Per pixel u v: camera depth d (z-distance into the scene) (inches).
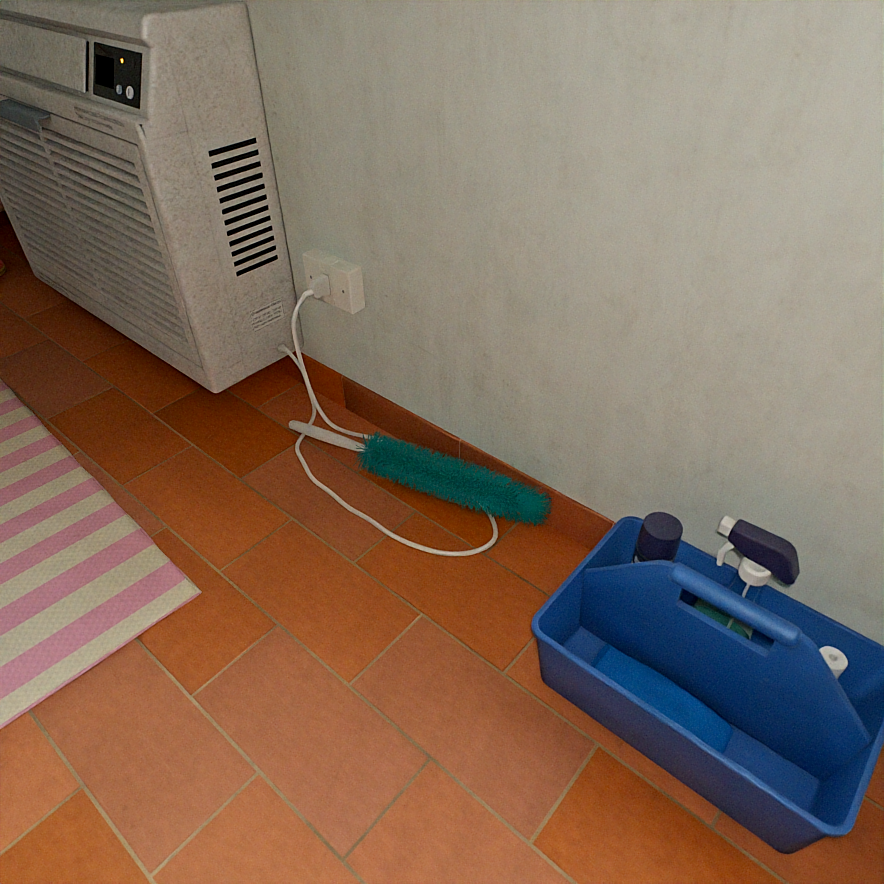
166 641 37.73
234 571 41.49
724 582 35.78
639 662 35.29
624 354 33.51
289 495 46.52
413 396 47.36
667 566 31.03
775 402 29.46
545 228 32.83
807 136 23.58
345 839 29.93
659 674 34.54
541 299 35.25
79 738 33.53
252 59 40.07
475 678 35.86
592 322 33.82
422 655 36.94
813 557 32.21
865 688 32.84
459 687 35.47
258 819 30.59
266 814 30.75
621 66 26.56
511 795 31.31
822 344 26.86
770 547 29.25
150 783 31.84
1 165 54.58
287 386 56.41
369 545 43.01
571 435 38.89
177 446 50.59
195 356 47.55
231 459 49.43
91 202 46.22
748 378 29.73
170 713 34.49
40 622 38.50
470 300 38.77
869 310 25.10
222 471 48.45
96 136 40.54
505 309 37.31
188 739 33.45
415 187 37.14
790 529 32.27
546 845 29.69
